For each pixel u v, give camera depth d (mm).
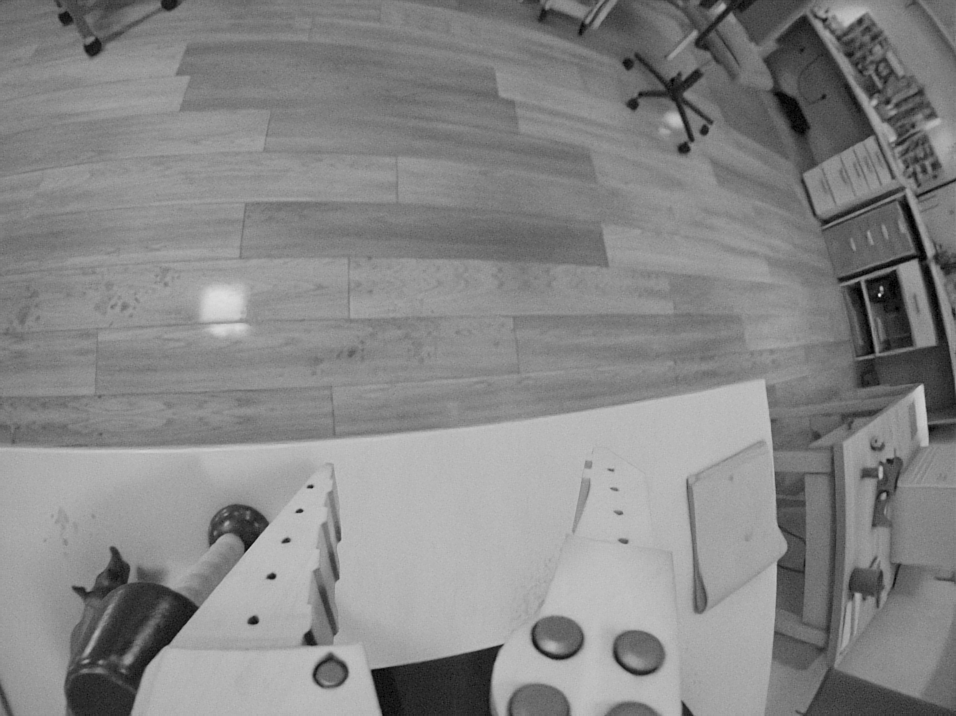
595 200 1435
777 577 970
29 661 109
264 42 1066
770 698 504
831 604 553
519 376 1170
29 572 129
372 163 1133
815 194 2277
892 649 460
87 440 691
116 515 168
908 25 1550
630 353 1346
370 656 207
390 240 1106
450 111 1279
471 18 1437
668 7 1589
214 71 982
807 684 496
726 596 306
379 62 1218
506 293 1210
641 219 1512
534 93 1452
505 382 1150
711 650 306
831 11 2123
